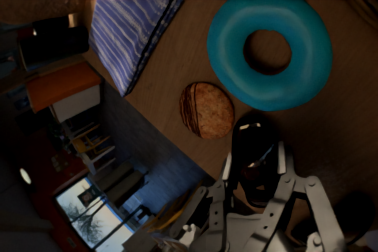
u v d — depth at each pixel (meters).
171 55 0.174
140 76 0.227
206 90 0.156
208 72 0.156
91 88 2.033
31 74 1.542
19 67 3.268
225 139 0.183
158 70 0.199
